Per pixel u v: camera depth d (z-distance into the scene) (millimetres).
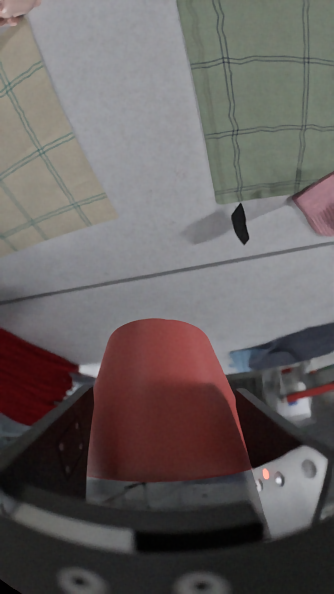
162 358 111
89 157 175
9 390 440
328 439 4414
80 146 164
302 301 517
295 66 132
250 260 350
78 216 227
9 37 55
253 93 152
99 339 575
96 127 154
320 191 243
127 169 196
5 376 450
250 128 180
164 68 127
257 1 86
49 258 275
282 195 250
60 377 742
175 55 119
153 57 117
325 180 230
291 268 385
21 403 478
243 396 94
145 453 66
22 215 203
